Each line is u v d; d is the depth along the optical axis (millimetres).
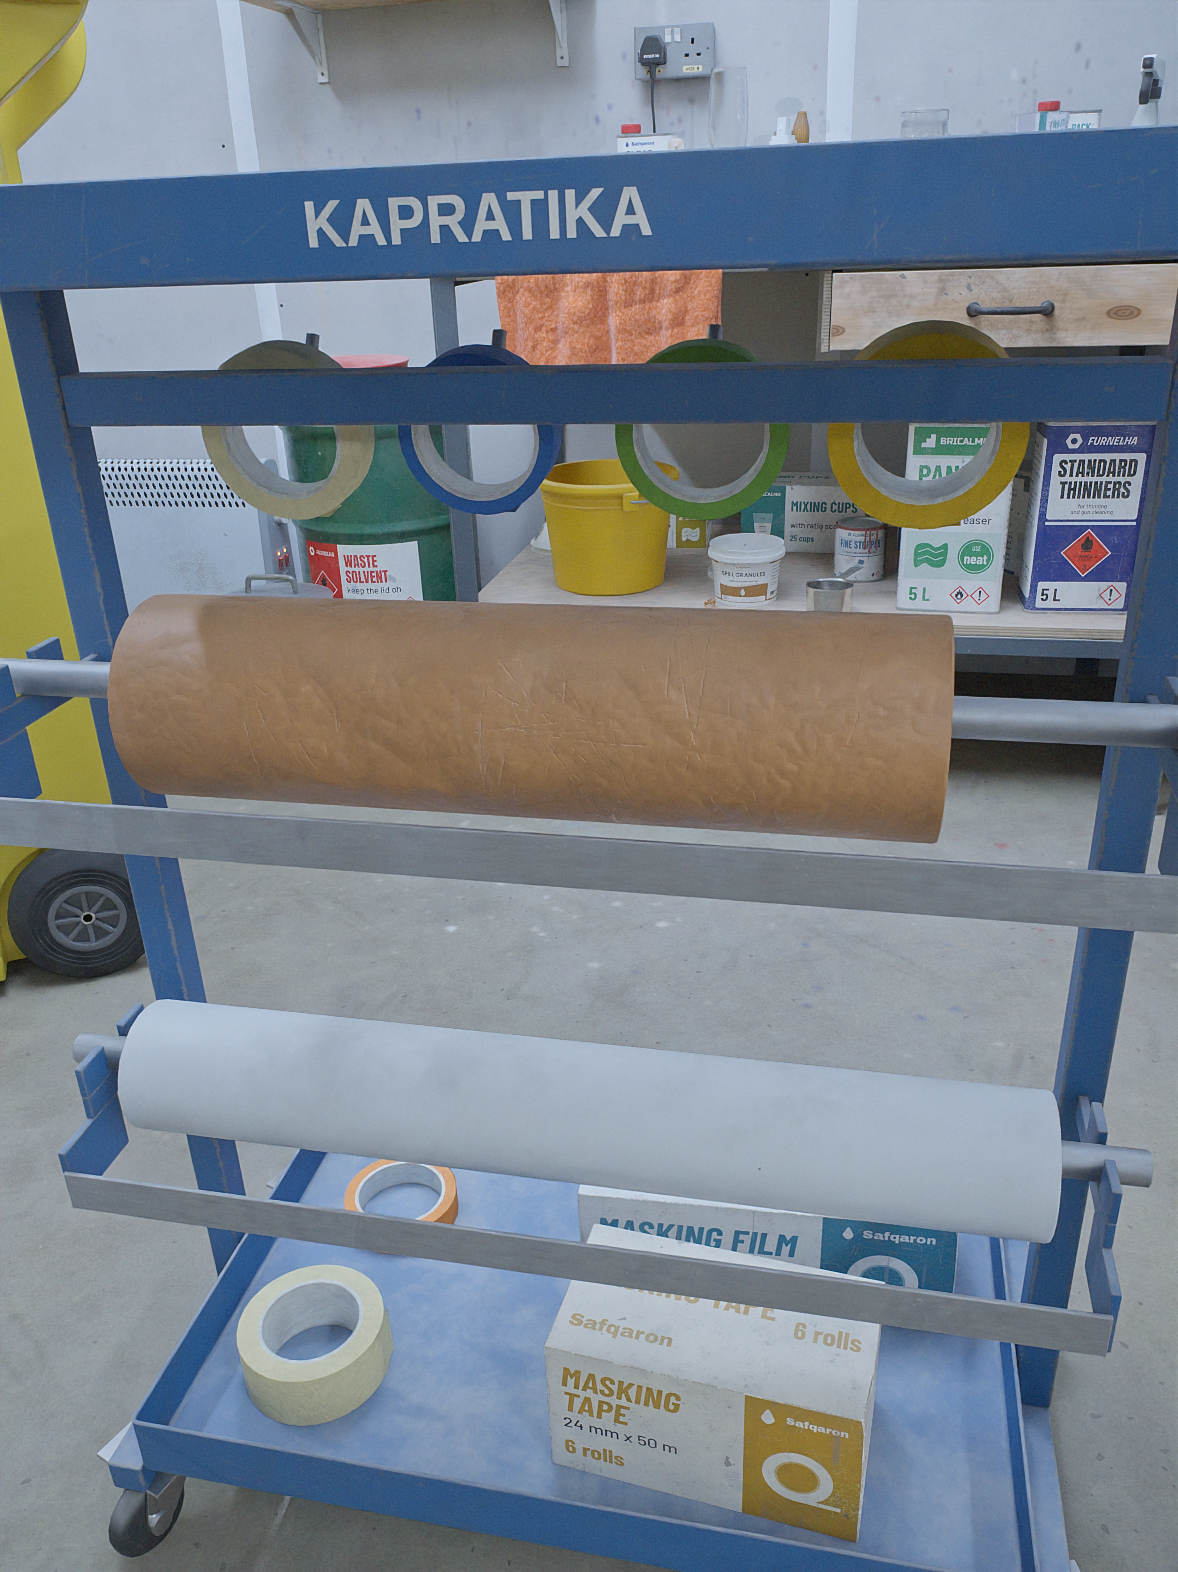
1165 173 465
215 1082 818
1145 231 474
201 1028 838
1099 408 638
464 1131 783
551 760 639
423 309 2627
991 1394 946
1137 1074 1460
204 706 674
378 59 2439
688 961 1715
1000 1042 1525
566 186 512
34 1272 1248
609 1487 889
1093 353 2389
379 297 2636
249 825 675
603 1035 1569
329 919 1855
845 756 604
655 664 626
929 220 488
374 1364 962
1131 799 721
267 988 1694
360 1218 787
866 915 1806
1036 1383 928
